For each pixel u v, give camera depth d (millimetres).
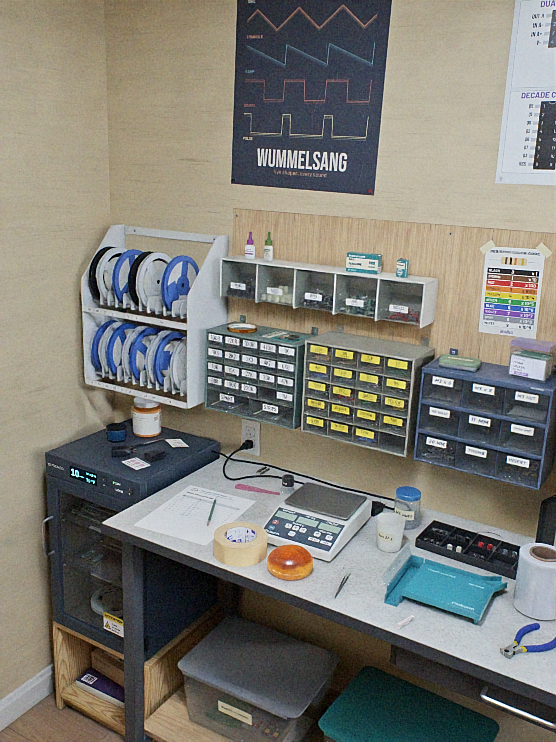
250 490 2115
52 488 2251
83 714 2482
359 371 1916
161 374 2276
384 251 1947
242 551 1711
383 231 1937
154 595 2200
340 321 2061
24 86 2067
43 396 2322
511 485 1918
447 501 2023
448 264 1865
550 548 1593
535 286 1766
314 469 2230
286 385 2077
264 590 1662
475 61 1740
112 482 2105
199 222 2254
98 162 2351
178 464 2188
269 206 2114
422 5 1775
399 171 1892
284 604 2408
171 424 2497
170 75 2193
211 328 2142
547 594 1543
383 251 1949
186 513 1968
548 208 1725
